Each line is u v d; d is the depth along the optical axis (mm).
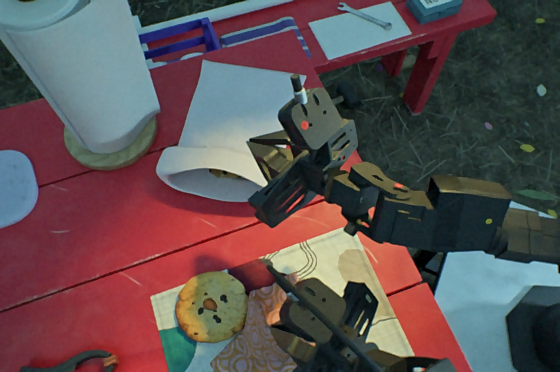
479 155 1644
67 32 544
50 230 724
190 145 725
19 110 827
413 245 441
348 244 712
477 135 1682
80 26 550
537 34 1904
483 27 1921
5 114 823
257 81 831
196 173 761
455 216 425
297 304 411
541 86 1780
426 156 1642
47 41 541
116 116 700
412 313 666
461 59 1843
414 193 451
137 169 773
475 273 871
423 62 1530
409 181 1597
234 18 1340
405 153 1647
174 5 1978
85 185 759
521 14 1955
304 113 424
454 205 421
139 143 774
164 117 820
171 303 671
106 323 660
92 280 697
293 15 1345
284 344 503
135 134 769
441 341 649
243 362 631
